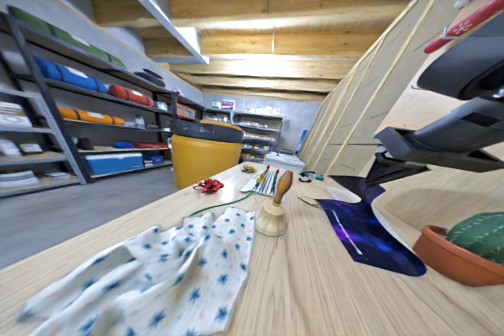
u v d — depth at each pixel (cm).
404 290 14.6
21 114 91.1
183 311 9.6
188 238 14.3
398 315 12.1
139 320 8.2
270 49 128.1
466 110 10.5
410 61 54.1
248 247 16.9
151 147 190.9
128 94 145.2
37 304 8.9
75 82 109.4
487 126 10.1
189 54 154.2
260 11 91.4
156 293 8.9
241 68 175.0
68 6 110.1
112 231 16.1
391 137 14.6
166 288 9.2
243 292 12.0
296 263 15.8
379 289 14.3
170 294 9.3
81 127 140.6
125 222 17.9
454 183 26.7
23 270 11.0
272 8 89.0
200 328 8.9
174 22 109.8
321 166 114.4
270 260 15.7
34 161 99.3
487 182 22.7
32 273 10.9
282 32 119.9
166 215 20.6
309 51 120.4
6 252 62.0
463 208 24.3
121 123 150.8
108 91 150.3
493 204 21.3
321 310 11.6
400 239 17.6
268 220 20.2
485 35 10.0
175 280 9.7
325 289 13.4
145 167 189.8
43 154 111.5
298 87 196.2
